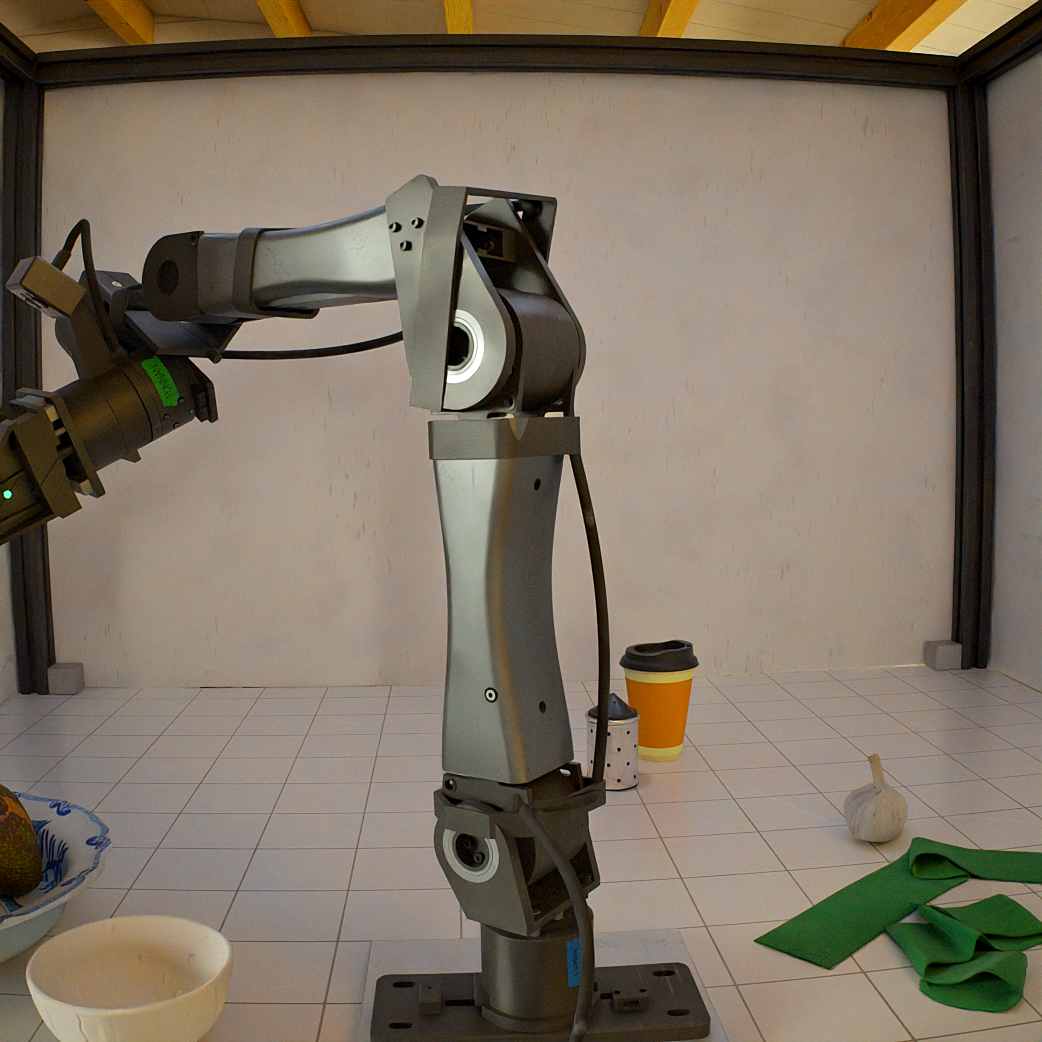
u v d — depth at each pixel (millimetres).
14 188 1324
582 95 1405
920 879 779
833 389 1454
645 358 1436
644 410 1441
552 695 596
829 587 1475
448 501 574
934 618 1492
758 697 1350
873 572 1481
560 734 596
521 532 574
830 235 1438
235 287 649
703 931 720
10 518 650
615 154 1414
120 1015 520
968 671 1442
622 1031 566
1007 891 749
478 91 1396
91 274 688
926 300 1456
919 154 1439
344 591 1435
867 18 2662
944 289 1454
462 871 573
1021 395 1363
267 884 805
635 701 1100
